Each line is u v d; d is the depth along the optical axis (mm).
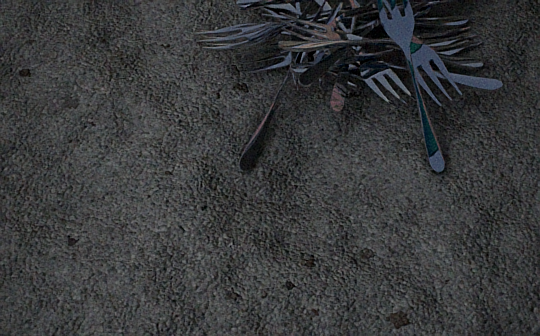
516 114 691
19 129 691
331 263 624
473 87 683
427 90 684
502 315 601
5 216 649
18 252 633
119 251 632
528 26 739
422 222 640
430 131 672
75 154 677
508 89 704
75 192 659
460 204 648
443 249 628
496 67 716
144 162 672
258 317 603
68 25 748
